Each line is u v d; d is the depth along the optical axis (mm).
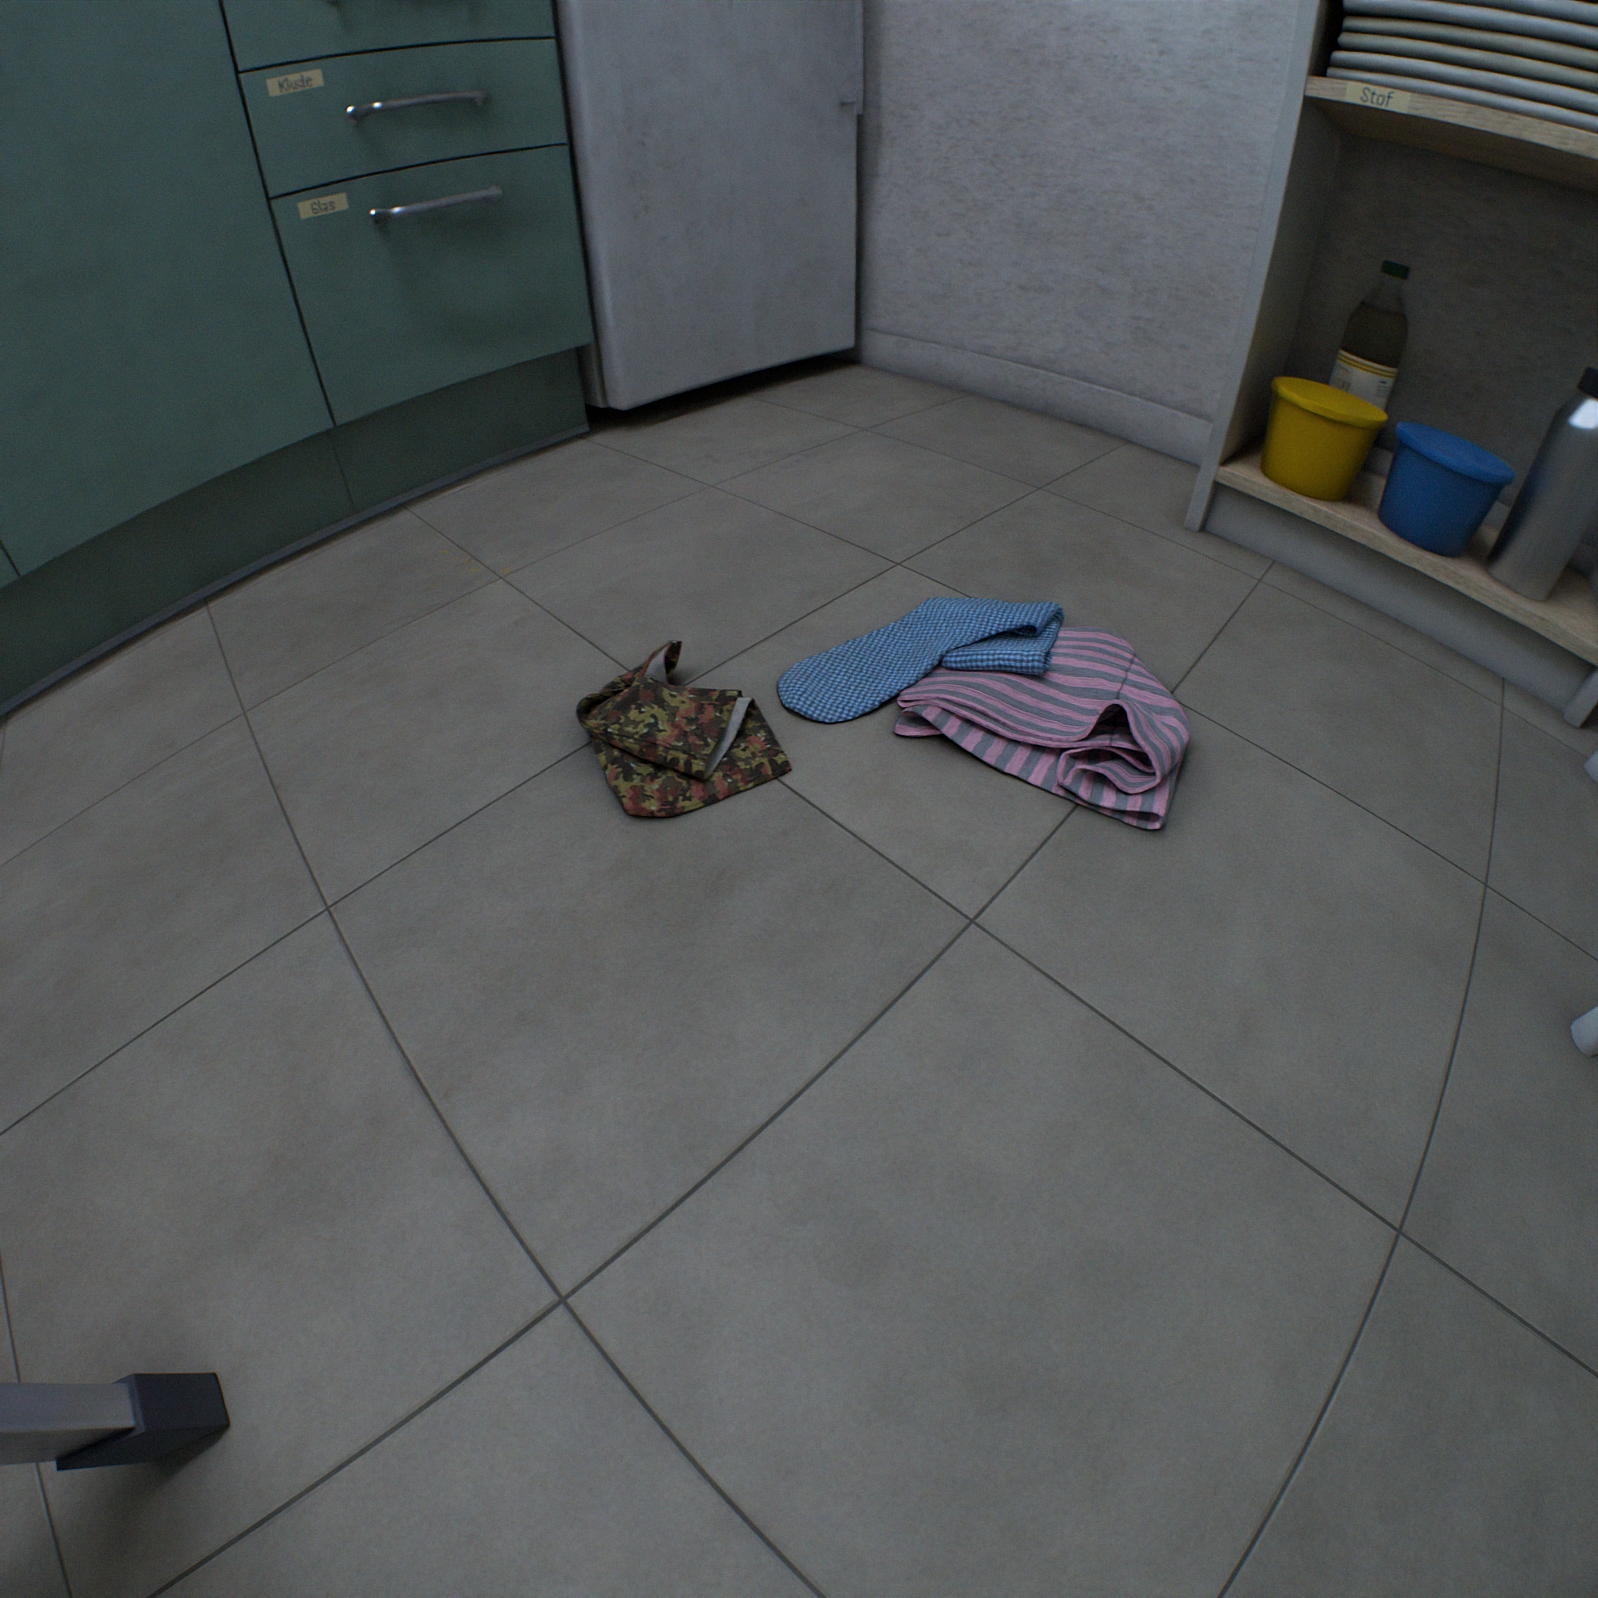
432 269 742
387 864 471
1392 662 604
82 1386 179
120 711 626
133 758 568
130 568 705
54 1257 262
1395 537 619
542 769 534
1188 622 651
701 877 458
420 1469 223
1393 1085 320
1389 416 718
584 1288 287
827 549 758
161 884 459
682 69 762
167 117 449
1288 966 384
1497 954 367
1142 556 746
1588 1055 303
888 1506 217
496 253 784
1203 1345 248
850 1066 365
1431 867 425
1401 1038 339
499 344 859
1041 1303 273
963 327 1136
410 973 410
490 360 863
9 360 464
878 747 537
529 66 660
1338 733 531
